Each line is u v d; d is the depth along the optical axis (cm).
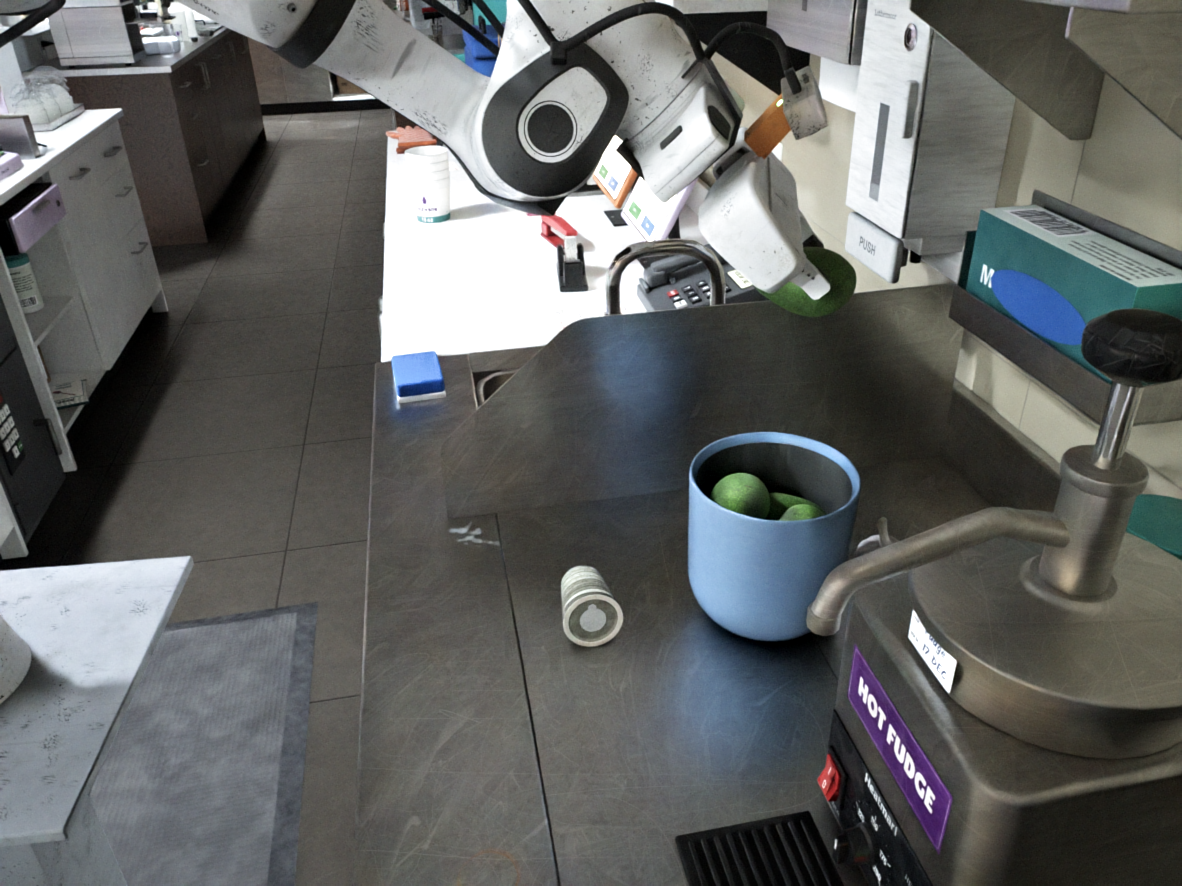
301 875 168.3
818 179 153.3
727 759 77.8
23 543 253.3
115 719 78.0
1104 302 80.6
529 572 100.3
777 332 106.4
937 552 50.6
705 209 69.7
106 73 452.3
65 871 90.9
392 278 182.7
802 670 86.8
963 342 116.0
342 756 192.0
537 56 64.8
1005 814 49.0
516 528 107.6
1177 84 65.0
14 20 439.7
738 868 68.0
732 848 69.3
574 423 106.7
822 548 82.2
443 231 209.5
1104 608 52.9
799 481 94.5
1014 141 101.7
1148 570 56.8
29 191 285.4
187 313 410.1
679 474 113.1
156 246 495.3
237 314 408.2
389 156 276.2
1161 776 49.8
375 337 383.6
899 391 113.9
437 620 93.7
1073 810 49.3
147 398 337.5
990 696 52.0
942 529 51.0
